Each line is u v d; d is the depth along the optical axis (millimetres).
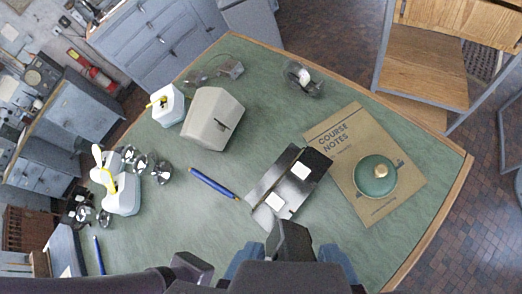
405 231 247
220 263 311
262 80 463
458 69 679
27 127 1331
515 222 624
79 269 366
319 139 351
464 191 829
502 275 547
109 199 374
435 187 256
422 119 857
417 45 801
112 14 1009
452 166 257
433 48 765
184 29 1461
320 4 1914
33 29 1128
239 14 1308
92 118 1740
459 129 972
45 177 1566
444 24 410
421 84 715
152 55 1405
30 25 1086
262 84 458
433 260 752
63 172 1751
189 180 405
